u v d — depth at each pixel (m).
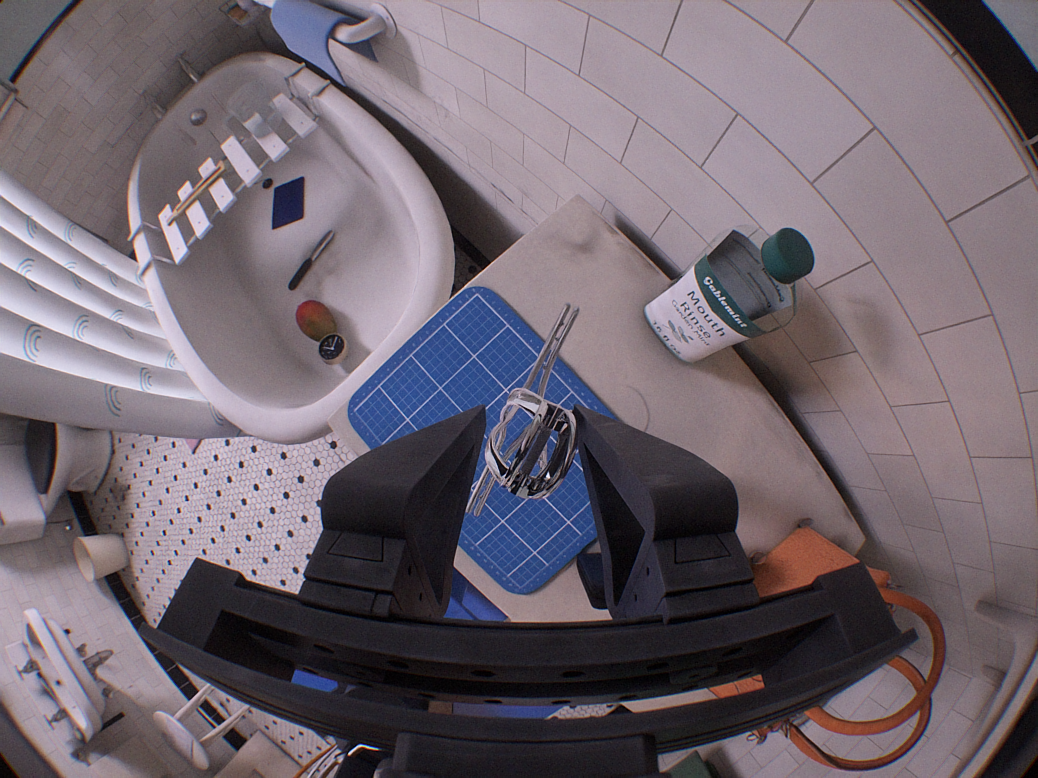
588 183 0.456
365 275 1.097
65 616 0.606
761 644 0.051
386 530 0.069
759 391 0.413
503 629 0.058
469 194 0.829
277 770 0.862
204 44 0.761
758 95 0.188
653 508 0.069
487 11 0.294
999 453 0.145
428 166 0.882
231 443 1.182
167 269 0.745
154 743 0.560
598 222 0.435
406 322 0.666
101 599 0.880
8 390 0.163
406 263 1.089
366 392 0.407
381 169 0.772
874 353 0.255
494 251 1.039
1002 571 0.151
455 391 0.408
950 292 0.148
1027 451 0.112
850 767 0.111
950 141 0.089
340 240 1.112
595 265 0.428
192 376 0.653
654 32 0.204
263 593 0.058
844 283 0.243
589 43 0.258
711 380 0.414
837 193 0.194
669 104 0.259
